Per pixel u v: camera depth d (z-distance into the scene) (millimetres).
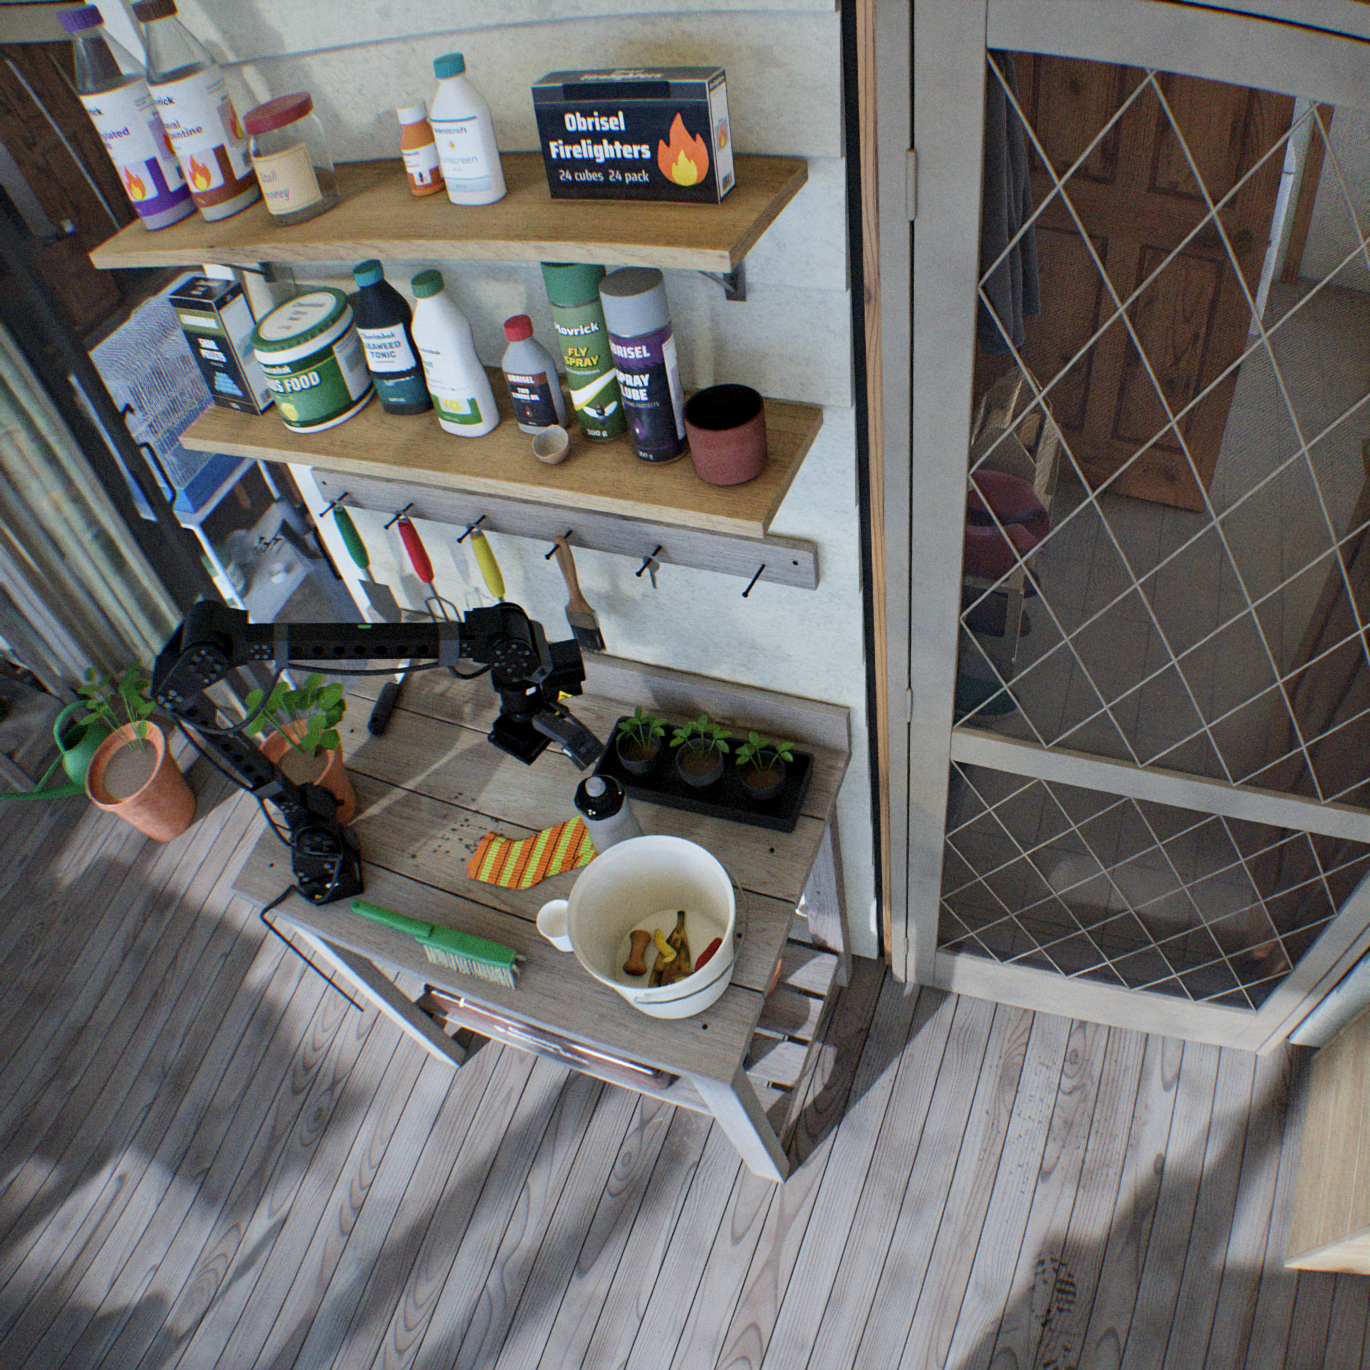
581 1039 1305
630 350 952
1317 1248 1602
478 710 1663
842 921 2000
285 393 1089
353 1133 1967
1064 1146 1992
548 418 1088
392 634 1155
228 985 2184
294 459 1130
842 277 994
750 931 1405
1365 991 1832
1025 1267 1822
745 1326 1743
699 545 1329
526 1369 1650
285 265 1148
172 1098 1966
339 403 1129
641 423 1022
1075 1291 1781
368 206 904
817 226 961
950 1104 2065
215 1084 2005
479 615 1218
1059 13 705
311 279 1173
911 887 1880
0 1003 2083
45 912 2274
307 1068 2061
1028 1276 1808
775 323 1068
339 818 1487
